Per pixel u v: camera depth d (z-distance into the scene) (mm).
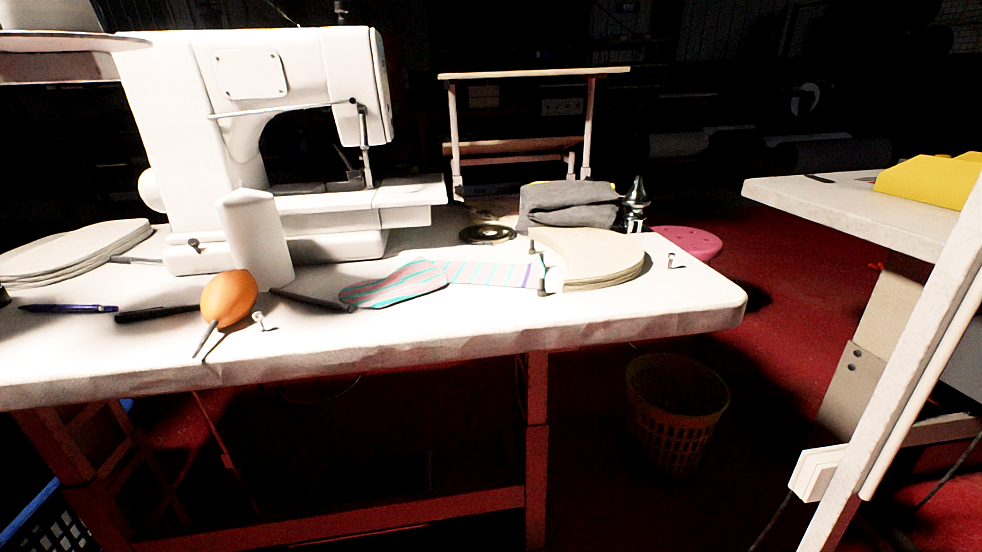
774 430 1192
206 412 706
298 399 1450
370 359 448
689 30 6239
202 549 770
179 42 534
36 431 616
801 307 1888
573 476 1129
